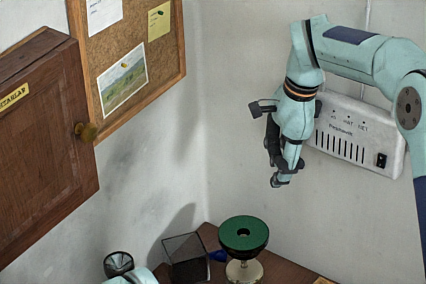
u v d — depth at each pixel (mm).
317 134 1690
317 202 1844
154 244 1942
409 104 1196
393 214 1735
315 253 1929
